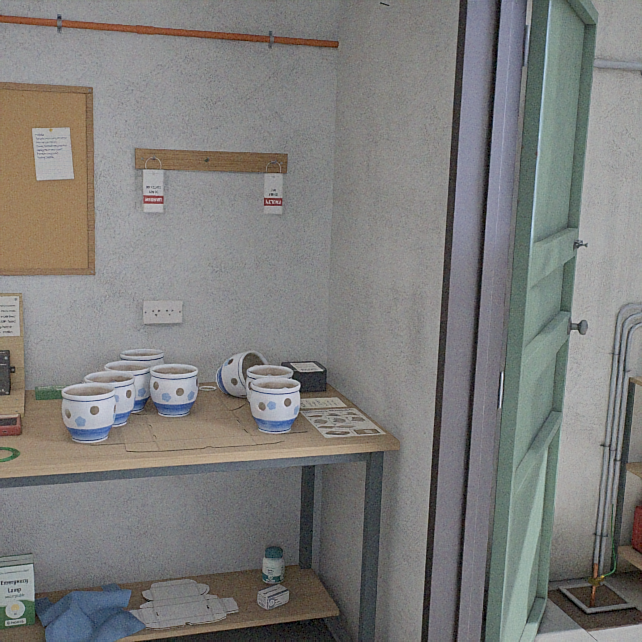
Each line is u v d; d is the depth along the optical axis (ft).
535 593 10.519
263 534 10.026
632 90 10.380
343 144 9.167
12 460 6.927
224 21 8.865
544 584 10.528
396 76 7.802
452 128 6.788
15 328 8.680
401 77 7.697
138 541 9.602
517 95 6.773
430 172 7.180
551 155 8.215
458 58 6.668
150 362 8.694
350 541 9.240
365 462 8.762
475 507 7.298
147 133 8.844
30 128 8.481
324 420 8.243
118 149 8.790
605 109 10.321
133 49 8.659
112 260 8.971
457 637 7.485
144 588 9.407
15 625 8.565
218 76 8.947
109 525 9.473
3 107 8.377
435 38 7.037
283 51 9.094
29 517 9.202
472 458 7.203
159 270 9.130
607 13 10.101
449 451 7.173
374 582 8.033
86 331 9.024
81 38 8.502
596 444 11.158
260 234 9.376
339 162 9.299
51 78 8.488
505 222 6.942
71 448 7.247
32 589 8.555
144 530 9.599
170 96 8.844
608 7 10.091
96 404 7.271
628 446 11.282
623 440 11.242
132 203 8.926
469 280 6.942
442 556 7.337
